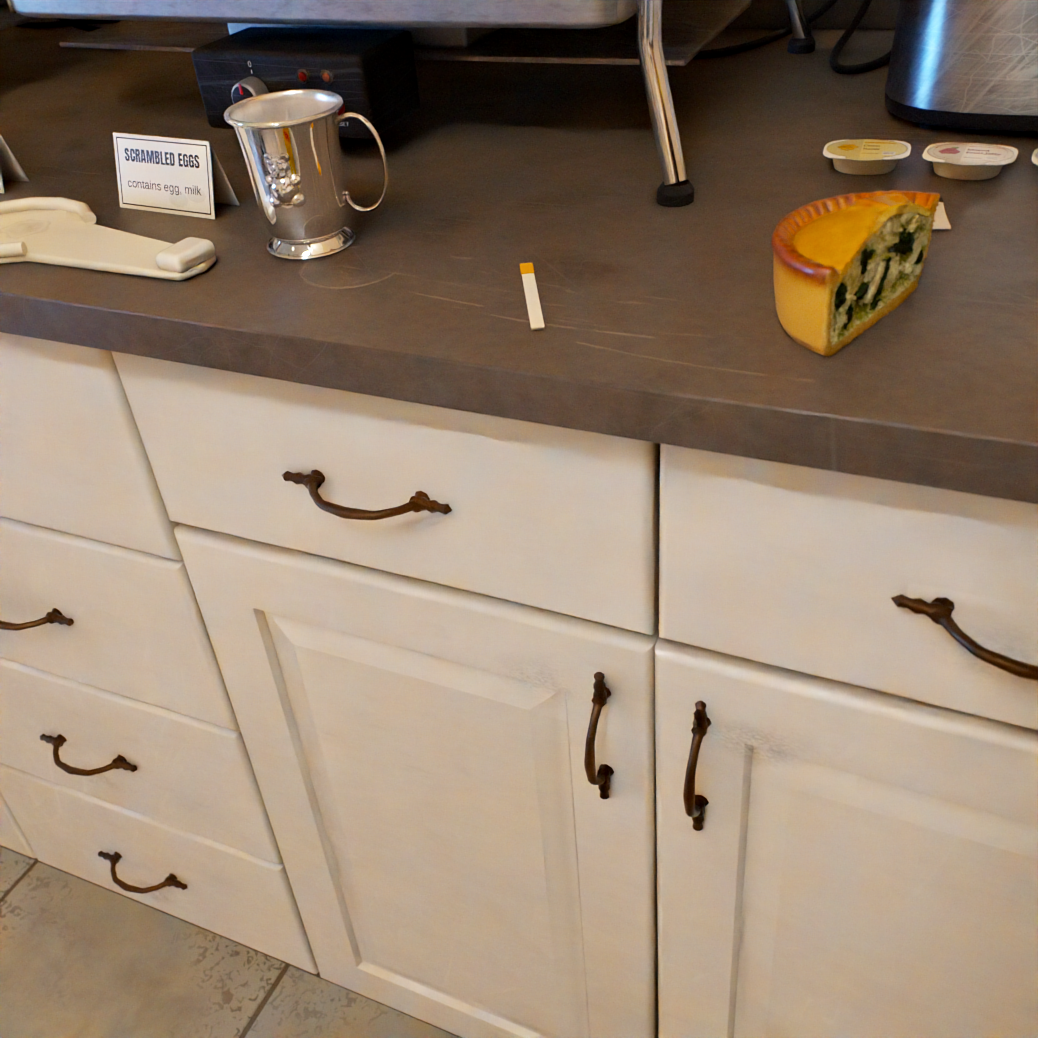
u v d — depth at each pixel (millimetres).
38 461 790
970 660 540
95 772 1010
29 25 1314
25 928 1333
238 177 792
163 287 635
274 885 1043
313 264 646
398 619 720
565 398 513
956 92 712
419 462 624
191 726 929
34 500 823
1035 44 677
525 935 893
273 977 1249
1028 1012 678
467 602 683
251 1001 1228
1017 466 438
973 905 643
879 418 454
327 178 629
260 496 705
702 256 607
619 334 538
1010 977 666
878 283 510
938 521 502
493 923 905
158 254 638
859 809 637
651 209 672
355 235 672
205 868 1088
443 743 783
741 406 475
